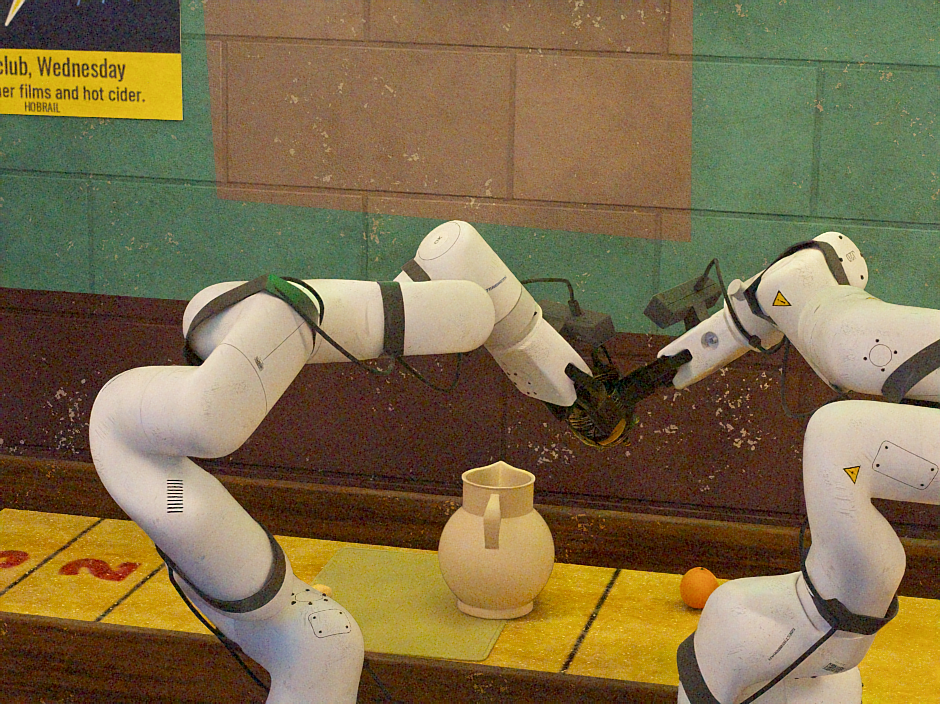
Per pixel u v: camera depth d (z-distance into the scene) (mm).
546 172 2894
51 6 3008
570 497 2988
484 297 2236
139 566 2794
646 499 2962
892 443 1861
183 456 2076
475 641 2551
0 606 2638
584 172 2881
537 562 2599
